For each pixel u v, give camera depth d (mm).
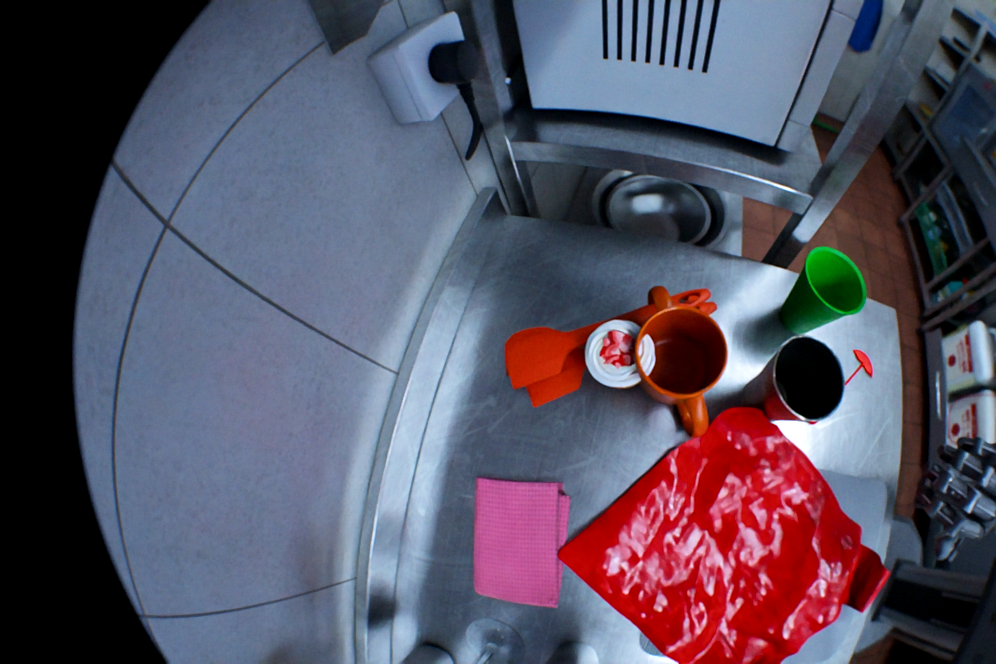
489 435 360
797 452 341
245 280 120
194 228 67
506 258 430
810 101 257
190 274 73
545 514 326
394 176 238
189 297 76
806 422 360
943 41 627
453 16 158
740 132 336
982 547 527
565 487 344
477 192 391
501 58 308
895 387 370
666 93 311
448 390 376
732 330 396
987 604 227
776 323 399
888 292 1379
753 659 254
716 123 335
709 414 366
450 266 359
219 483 101
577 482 345
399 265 287
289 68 79
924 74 1030
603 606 302
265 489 147
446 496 338
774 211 1512
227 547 94
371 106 172
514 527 321
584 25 237
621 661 278
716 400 371
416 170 264
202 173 58
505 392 375
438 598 298
